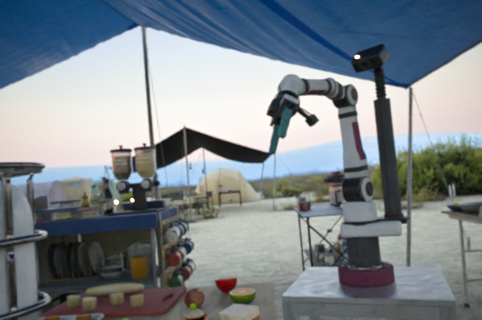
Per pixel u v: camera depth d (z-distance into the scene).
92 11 3.743
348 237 1.256
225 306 1.157
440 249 5.227
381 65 1.246
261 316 1.046
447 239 5.897
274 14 2.527
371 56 1.243
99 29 4.121
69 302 1.233
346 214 1.280
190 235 9.048
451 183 14.006
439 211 9.671
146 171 2.611
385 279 1.209
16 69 4.042
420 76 3.458
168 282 2.500
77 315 1.116
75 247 2.752
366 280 1.206
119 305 1.216
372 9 2.178
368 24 2.400
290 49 3.263
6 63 3.773
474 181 13.498
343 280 1.257
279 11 2.463
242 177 22.607
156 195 4.614
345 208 1.292
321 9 2.279
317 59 3.423
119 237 3.091
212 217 13.438
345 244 3.455
